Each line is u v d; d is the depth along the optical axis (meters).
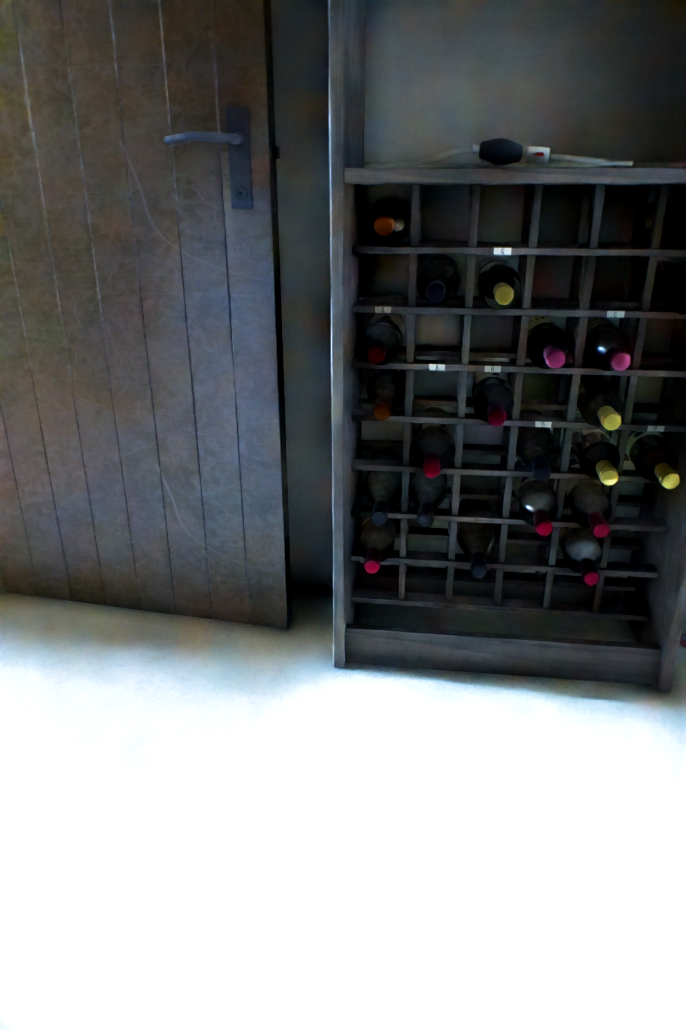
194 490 1.561
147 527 1.628
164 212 1.336
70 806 1.188
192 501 1.573
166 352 1.447
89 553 1.695
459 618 1.712
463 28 1.320
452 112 1.377
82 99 1.288
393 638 1.510
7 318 1.497
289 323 1.579
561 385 1.491
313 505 1.750
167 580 1.675
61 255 1.415
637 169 1.091
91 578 1.724
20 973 0.933
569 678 1.496
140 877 1.065
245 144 1.253
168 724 1.372
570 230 1.435
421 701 1.434
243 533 1.577
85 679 1.498
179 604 1.695
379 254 1.498
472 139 1.391
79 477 1.615
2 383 1.563
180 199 1.320
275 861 1.091
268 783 1.235
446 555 1.562
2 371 1.551
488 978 0.928
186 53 1.220
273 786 1.229
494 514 1.503
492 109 1.367
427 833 1.139
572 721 1.379
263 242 1.317
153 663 1.549
